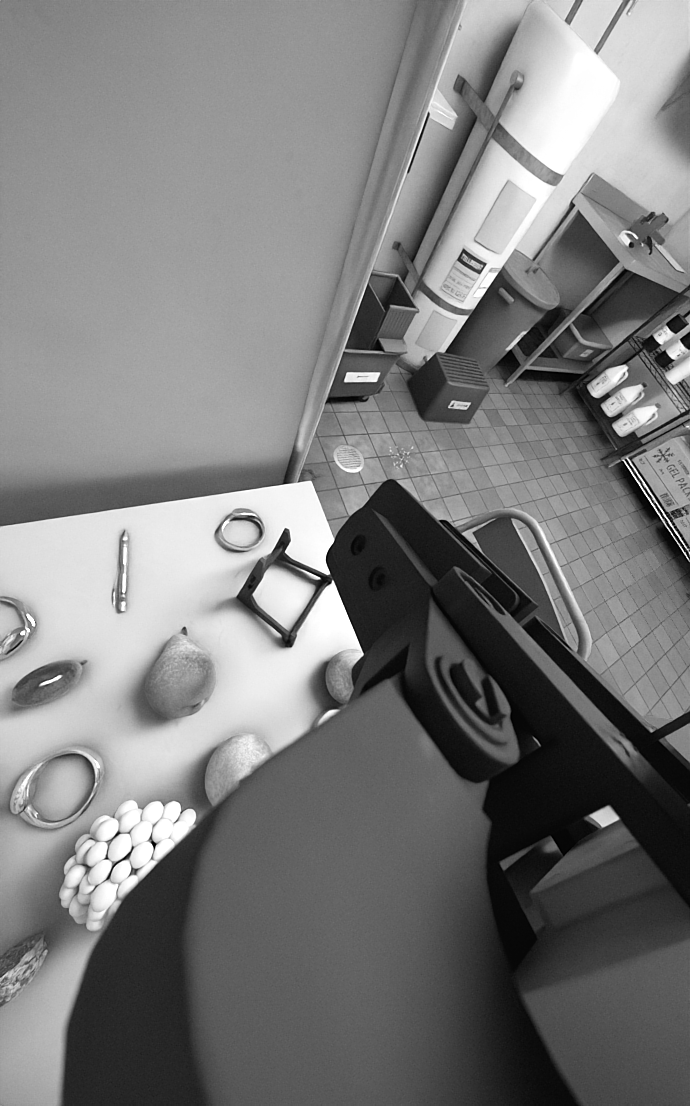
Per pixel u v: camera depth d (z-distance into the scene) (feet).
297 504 1.717
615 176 5.910
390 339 4.653
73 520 1.289
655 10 4.109
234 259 0.806
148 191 0.645
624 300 8.500
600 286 5.978
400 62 0.608
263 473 1.798
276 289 0.909
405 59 0.604
